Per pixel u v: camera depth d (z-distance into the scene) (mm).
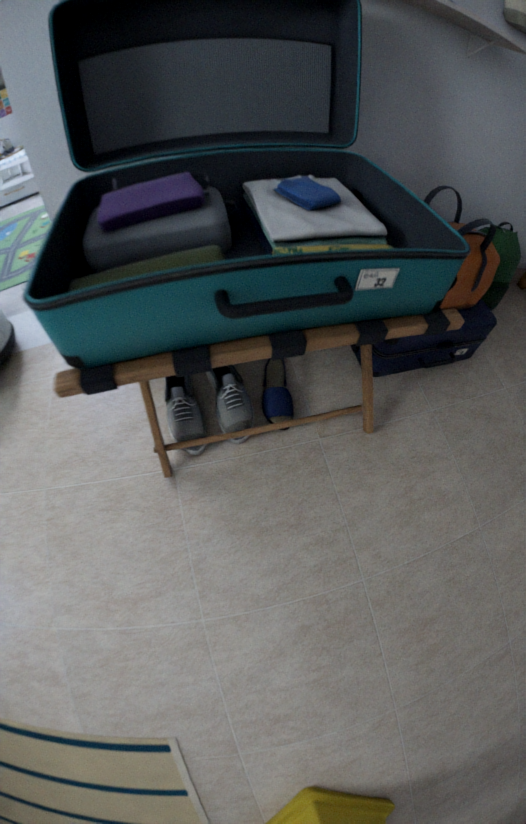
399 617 643
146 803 325
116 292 322
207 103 520
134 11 301
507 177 802
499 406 961
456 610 632
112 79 424
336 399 978
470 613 620
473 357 1075
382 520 784
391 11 337
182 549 753
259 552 751
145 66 416
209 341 431
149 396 760
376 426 929
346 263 358
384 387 1001
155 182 489
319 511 804
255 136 602
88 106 457
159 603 677
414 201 463
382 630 629
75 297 309
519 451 867
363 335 455
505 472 832
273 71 473
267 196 532
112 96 456
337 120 582
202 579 714
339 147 572
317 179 592
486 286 833
